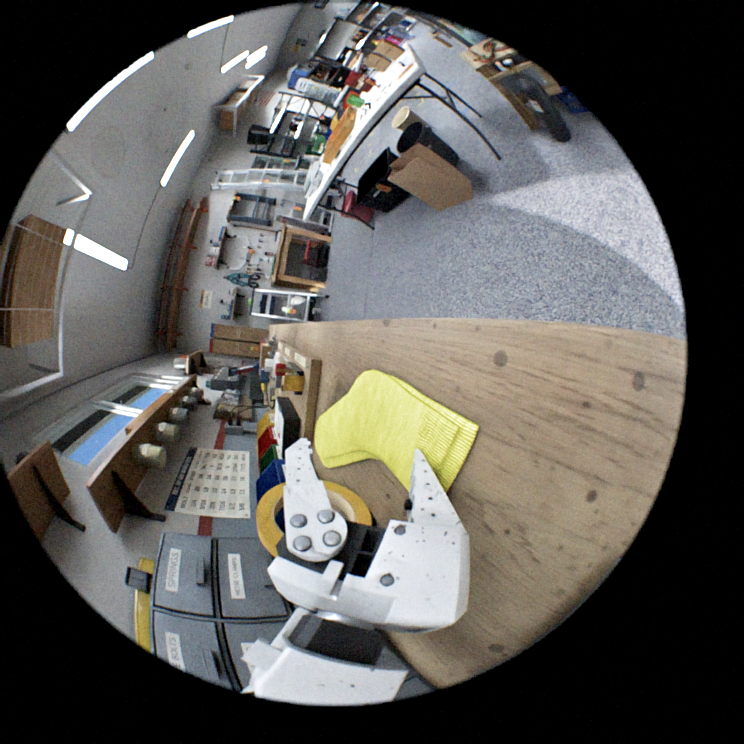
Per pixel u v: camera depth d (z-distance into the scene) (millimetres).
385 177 1204
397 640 62
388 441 156
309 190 1558
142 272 1997
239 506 536
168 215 2206
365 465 190
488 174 705
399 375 161
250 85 1542
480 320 98
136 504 316
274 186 2784
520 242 642
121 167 713
